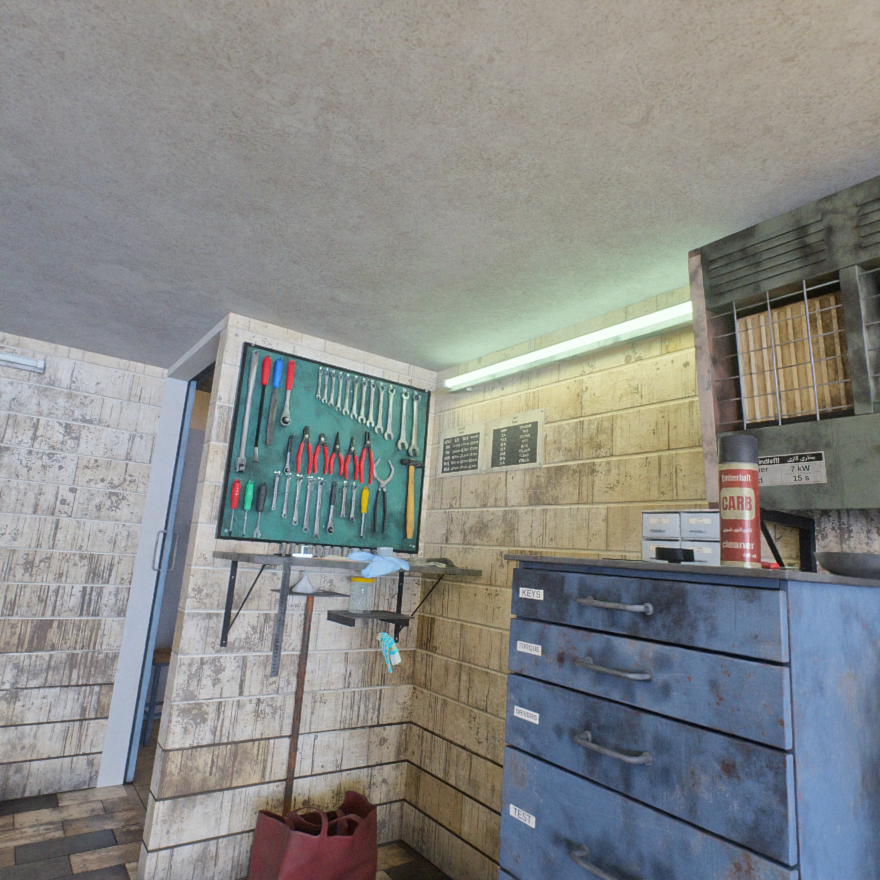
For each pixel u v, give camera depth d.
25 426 2.604
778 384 1.305
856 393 1.101
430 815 2.216
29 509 2.578
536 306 1.933
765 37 0.921
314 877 1.773
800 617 0.777
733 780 0.766
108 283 2.004
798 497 1.167
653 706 0.871
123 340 2.582
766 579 0.792
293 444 2.238
